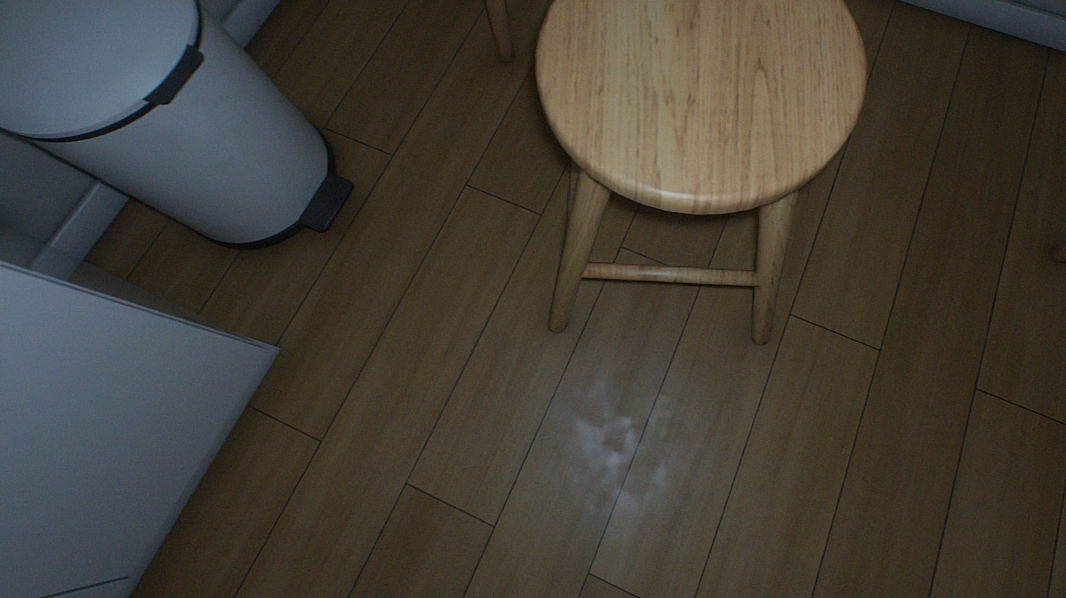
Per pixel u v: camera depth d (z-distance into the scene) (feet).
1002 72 3.379
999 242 3.034
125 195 3.141
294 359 2.873
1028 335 2.872
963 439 2.715
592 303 2.950
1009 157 3.197
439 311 2.946
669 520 2.615
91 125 1.972
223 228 2.806
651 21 1.724
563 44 1.692
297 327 2.927
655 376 2.826
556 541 2.592
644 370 2.836
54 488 1.796
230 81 2.331
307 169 2.931
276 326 2.930
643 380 2.821
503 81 3.398
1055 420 2.739
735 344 2.873
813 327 2.897
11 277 1.455
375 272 3.018
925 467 2.677
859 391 2.792
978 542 2.572
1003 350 2.849
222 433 2.712
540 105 3.341
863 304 2.933
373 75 3.423
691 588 2.525
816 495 2.643
